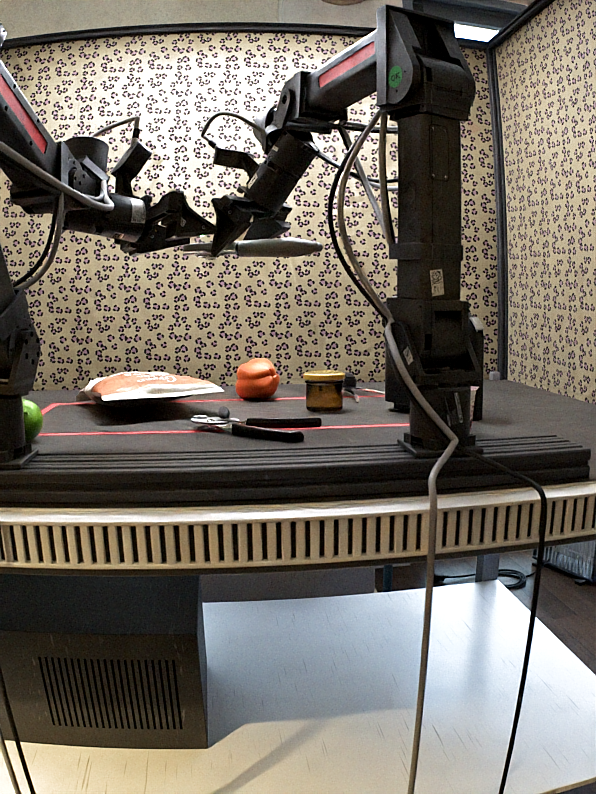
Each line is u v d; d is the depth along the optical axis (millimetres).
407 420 1016
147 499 598
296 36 1389
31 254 1378
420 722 584
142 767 852
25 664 861
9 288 596
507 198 1465
